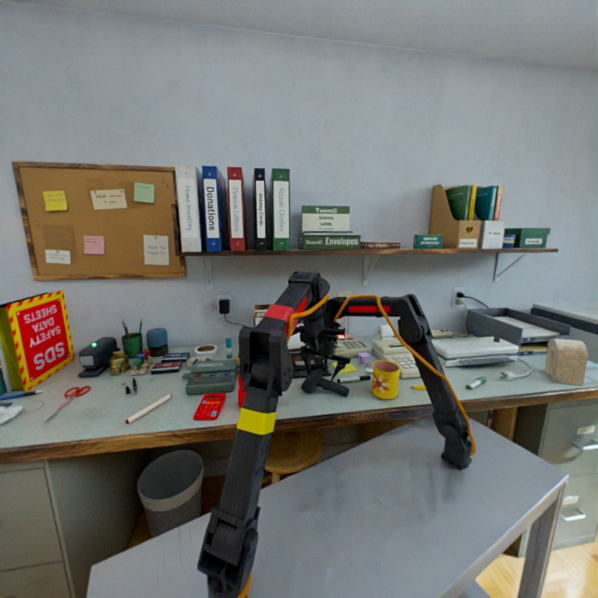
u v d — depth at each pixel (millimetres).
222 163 1225
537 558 739
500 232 1241
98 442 729
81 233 1176
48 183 1123
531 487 659
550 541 718
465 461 706
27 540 772
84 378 1043
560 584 1042
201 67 1143
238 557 420
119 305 1270
